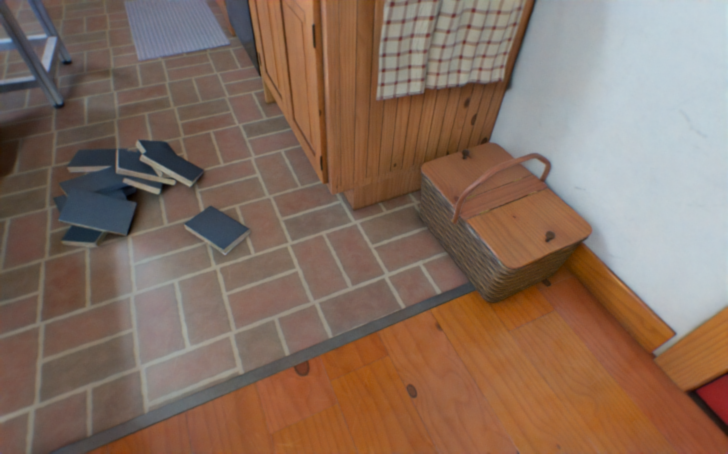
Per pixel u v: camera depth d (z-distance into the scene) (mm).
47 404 937
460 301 1154
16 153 1519
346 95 1032
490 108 1302
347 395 972
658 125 887
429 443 908
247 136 1632
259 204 1383
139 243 1256
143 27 2248
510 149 1343
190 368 1003
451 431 926
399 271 1216
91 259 1210
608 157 1021
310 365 1017
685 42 794
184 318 1092
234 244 1252
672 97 844
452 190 1154
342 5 867
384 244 1284
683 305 954
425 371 1016
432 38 927
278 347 1046
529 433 928
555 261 1112
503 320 1118
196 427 915
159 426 914
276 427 920
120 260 1211
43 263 1196
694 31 775
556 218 1093
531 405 970
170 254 1232
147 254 1229
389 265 1230
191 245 1257
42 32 2182
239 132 1648
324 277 1194
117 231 1247
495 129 1382
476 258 1109
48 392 955
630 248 1039
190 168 1426
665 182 909
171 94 1819
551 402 976
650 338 1046
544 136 1192
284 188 1439
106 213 1248
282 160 1540
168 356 1021
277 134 1647
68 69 1935
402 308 1133
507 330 1098
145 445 888
